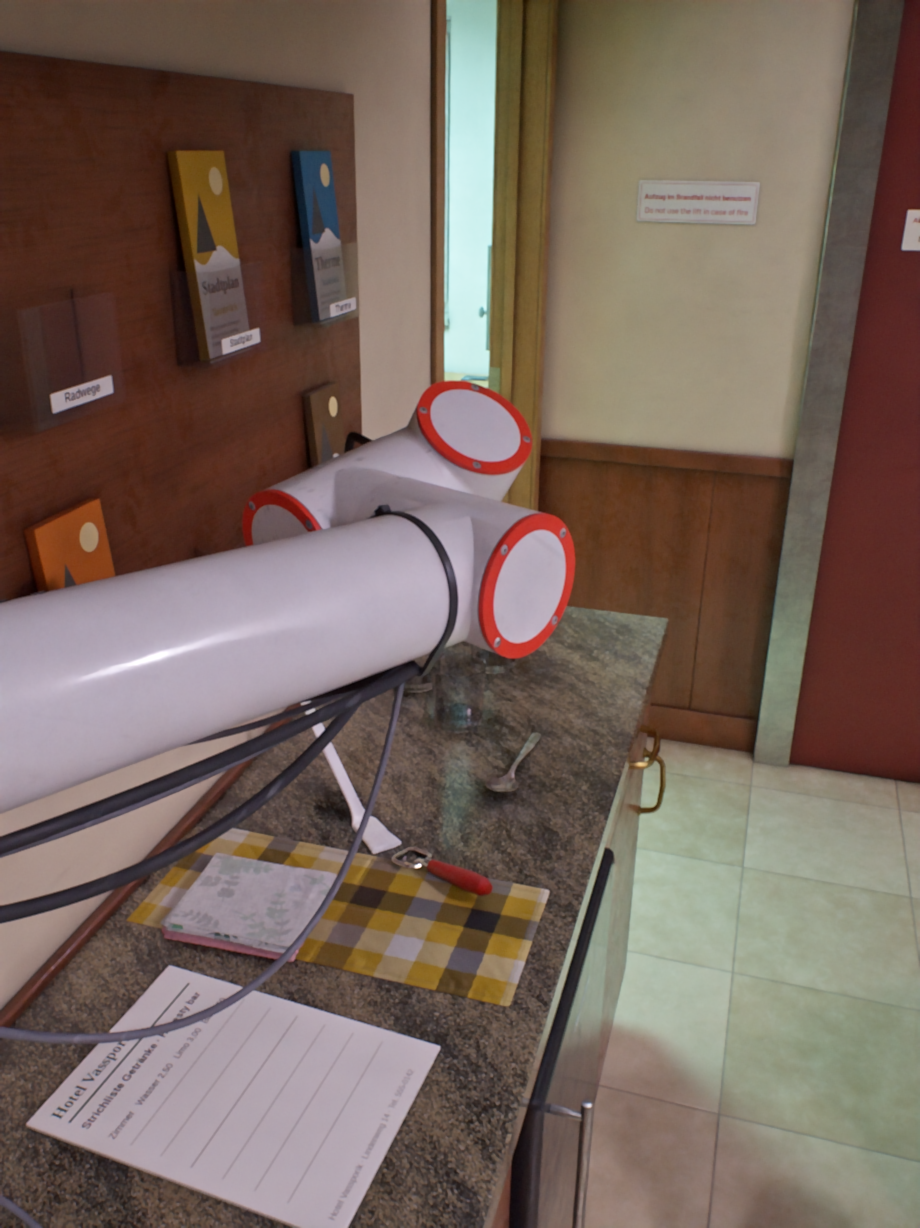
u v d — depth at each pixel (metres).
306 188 1.390
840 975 2.390
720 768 3.184
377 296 1.750
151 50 1.080
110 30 1.015
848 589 2.962
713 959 2.433
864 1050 2.192
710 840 2.852
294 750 1.504
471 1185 0.877
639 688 1.687
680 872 2.725
